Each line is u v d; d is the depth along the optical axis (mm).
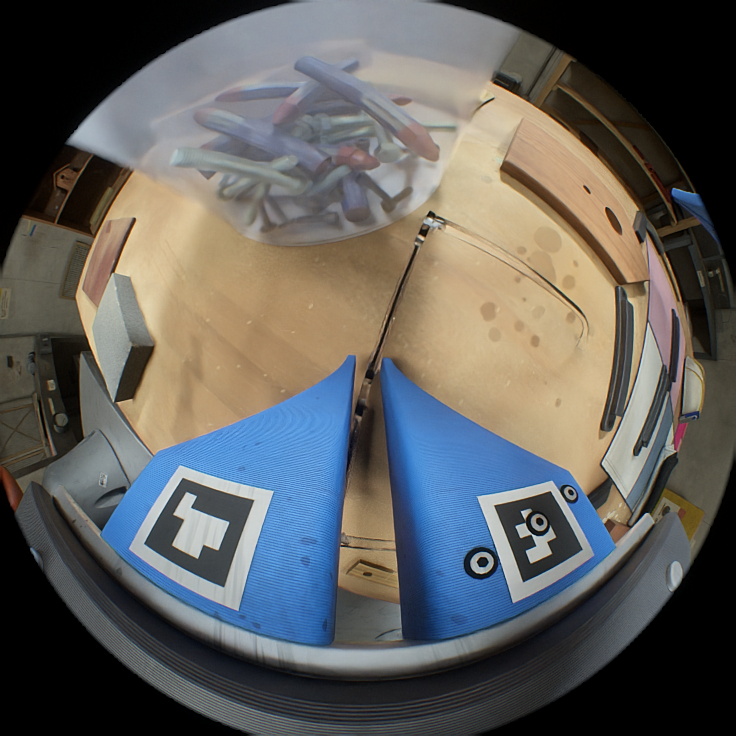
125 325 98
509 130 88
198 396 124
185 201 111
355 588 134
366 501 124
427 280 111
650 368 99
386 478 122
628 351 90
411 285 111
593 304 103
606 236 83
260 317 117
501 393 114
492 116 87
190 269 116
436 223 68
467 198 103
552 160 79
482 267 108
